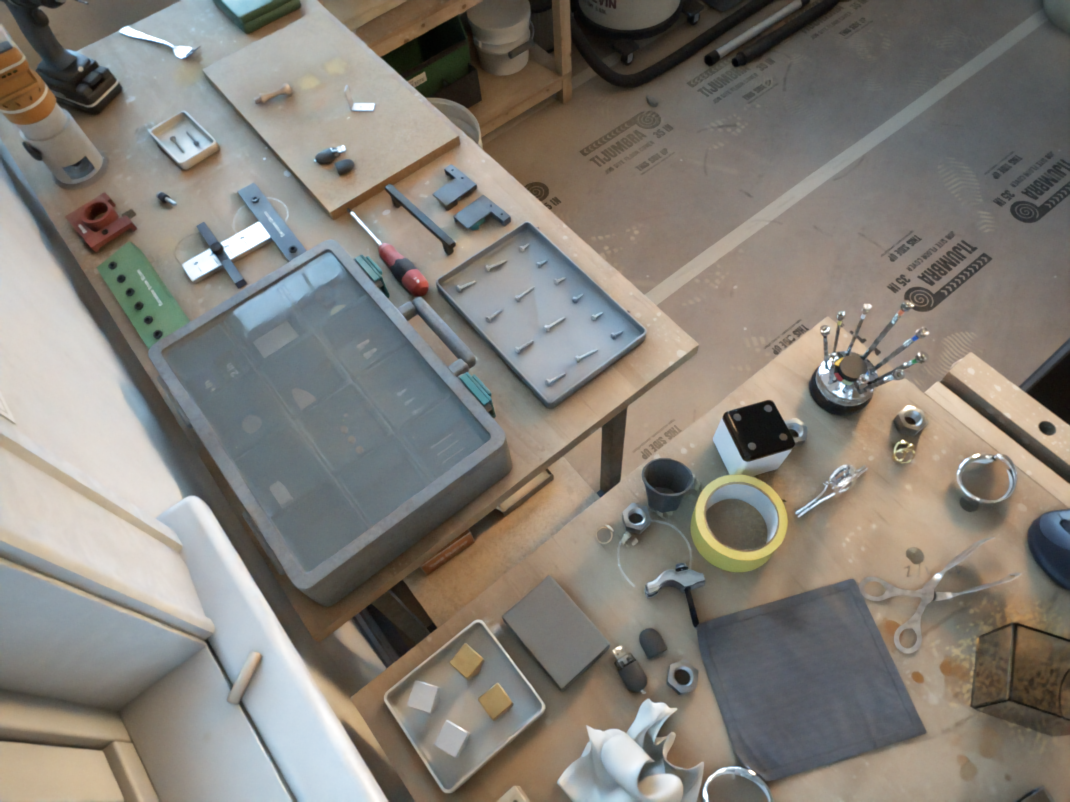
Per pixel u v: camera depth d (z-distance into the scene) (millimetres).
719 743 759
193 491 916
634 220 2207
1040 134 2269
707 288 2074
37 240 1097
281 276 976
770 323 2007
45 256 1069
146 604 494
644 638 800
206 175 1193
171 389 902
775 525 818
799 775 741
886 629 800
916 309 1999
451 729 734
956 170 2222
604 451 1326
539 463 918
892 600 815
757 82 2455
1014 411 912
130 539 529
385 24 1875
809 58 2495
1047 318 1961
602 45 2591
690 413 1893
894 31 2533
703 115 2398
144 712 557
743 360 1957
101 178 1205
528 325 1012
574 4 2592
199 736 547
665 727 769
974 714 757
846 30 2550
